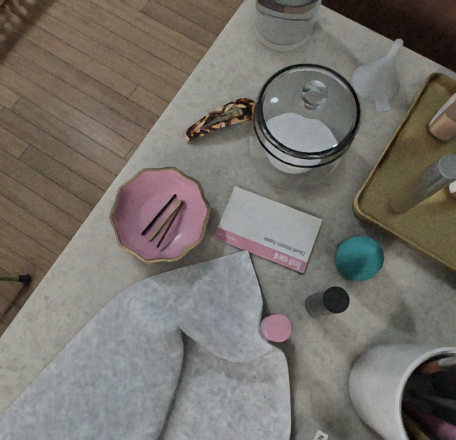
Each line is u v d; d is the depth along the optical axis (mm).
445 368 235
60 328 364
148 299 366
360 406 318
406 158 394
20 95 1275
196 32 1321
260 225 384
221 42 431
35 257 1153
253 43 430
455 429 265
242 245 378
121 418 333
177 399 347
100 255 379
